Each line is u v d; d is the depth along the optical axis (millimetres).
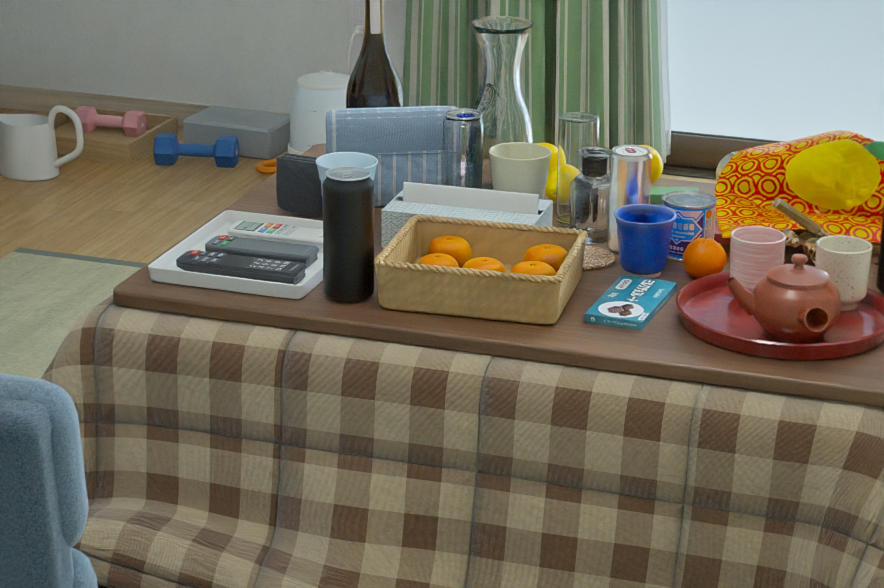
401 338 2515
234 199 4369
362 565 2510
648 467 2413
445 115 2862
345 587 2491
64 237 4114
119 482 2628
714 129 4582
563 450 2439
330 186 2540
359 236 2556
